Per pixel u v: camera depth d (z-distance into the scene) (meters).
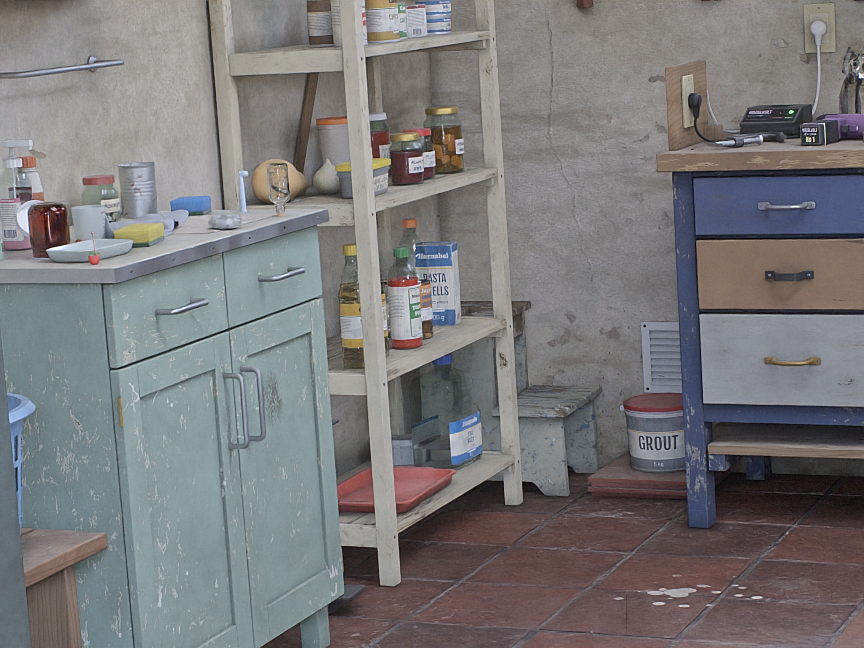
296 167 5.193
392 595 4.819
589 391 5.745
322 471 4.380
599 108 5.720
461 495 5.675
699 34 5.578
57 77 4.312
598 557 5.013
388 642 4.483
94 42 4.429
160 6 4.655
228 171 4.866
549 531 5.264
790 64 5.497
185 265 3.896
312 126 5.284
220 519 4.031
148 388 3.788
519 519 5.393
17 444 3.572
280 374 4.234
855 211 4.903
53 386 3.761
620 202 5.741
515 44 5.783
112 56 4.489
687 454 5.181
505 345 5.464
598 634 4.455
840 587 4.660
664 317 5.747
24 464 3.814
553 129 5.781
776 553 4.950
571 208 5.799
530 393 5.769
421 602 4.752
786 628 4.408
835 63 5.451
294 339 4.285
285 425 4.255
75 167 4.371
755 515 5.287
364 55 4.719
